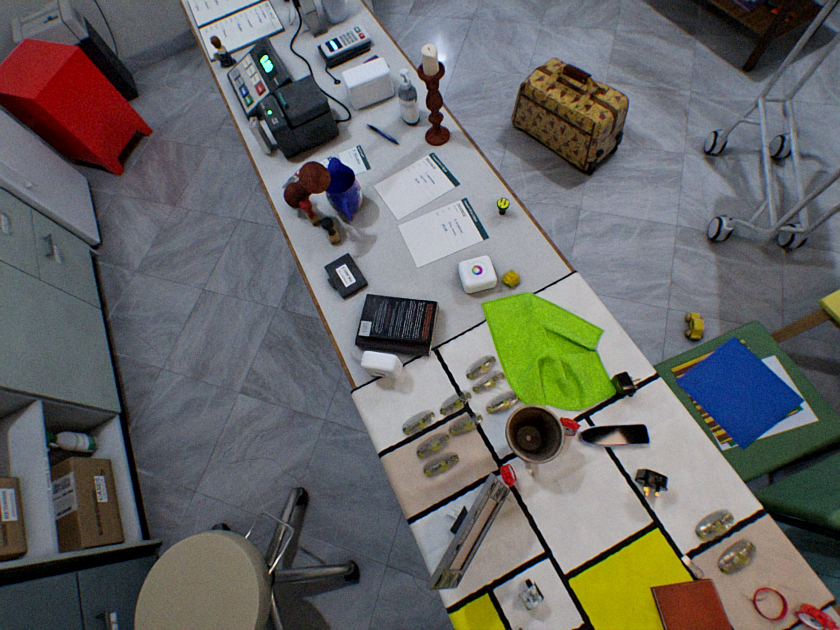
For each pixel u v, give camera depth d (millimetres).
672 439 905
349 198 1153
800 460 1464
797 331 1554
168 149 2761
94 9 2743
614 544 846
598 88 2074
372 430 993
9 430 1580
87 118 2448
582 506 879
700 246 2039
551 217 2204
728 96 2353
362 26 1558
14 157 2108
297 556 1748
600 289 2021
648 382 955
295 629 1651
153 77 3064
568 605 819
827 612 767
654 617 795
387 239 1191
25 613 1208
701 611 775
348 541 1745
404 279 1136
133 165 2747
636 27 2643
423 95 1385
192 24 1697
